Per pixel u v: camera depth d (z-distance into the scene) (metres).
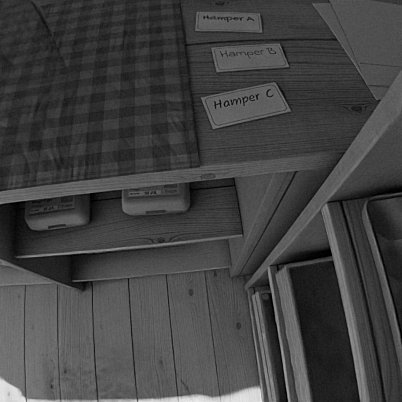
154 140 0.338
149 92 0.366
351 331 0.305
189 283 1.156
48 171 0.324
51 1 0.463
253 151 0.334
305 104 0.360
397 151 0.258
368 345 0.288
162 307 1.120
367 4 0.450
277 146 0.336
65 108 0.359
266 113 0.352
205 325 1.094
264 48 0.397
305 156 0.334
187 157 0.329
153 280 1.160
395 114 0.207
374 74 0.379
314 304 0.642
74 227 0.730
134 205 0.685
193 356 1.049
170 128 0.344
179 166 0.324
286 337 0.620
